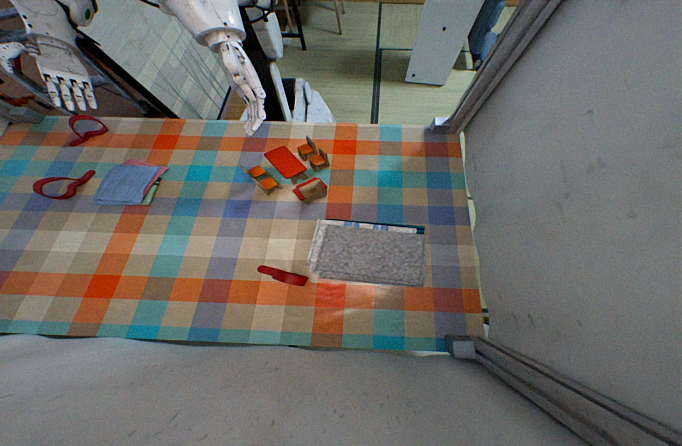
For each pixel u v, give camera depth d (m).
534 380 0.257
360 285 0.455
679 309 0.175
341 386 0.287
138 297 0.449
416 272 0.436
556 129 0.298
